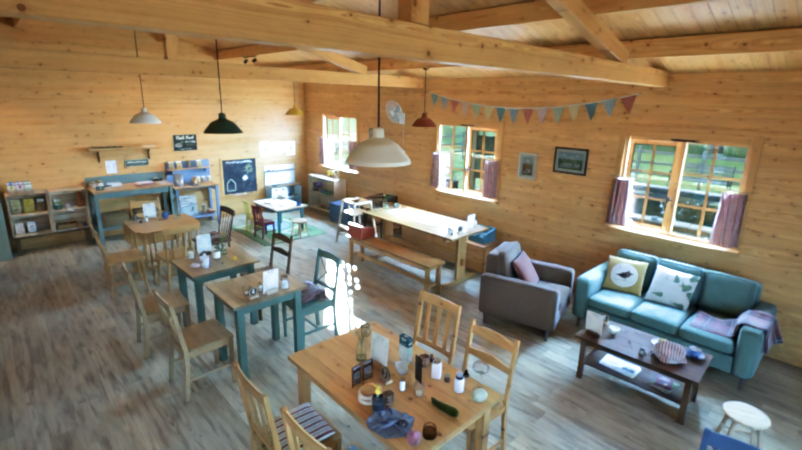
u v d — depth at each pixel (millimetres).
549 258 6044
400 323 4930
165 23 1374
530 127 5933
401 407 2476
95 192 6987
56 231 6940
